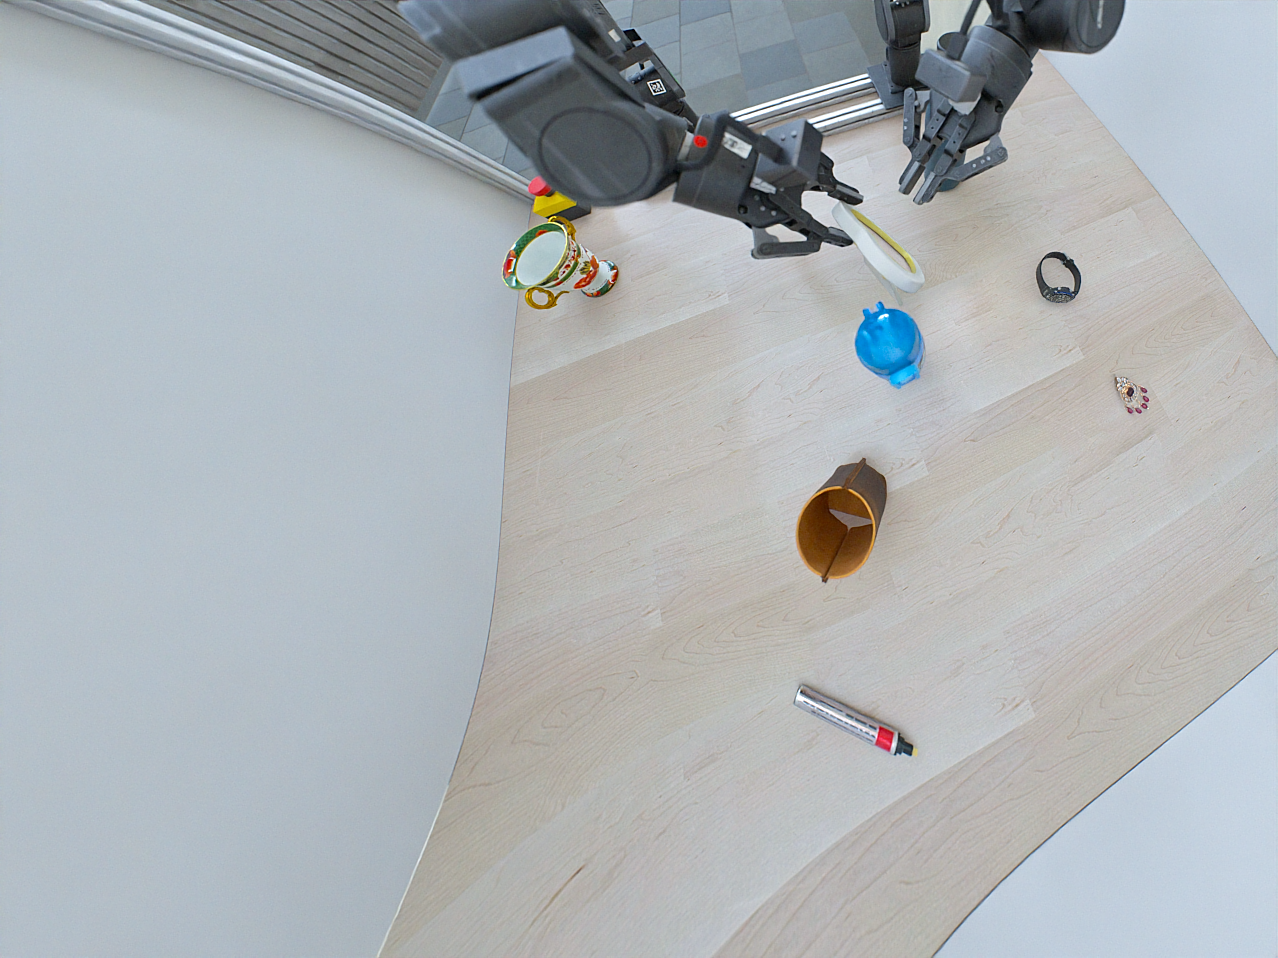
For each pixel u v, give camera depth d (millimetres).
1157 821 249
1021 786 277
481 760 282
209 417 242
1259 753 258
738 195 242
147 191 256
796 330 472
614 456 398
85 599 214
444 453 334
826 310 485
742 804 270
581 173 148
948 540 370
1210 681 307
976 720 298
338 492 269
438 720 280
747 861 258
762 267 512
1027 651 324
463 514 330
